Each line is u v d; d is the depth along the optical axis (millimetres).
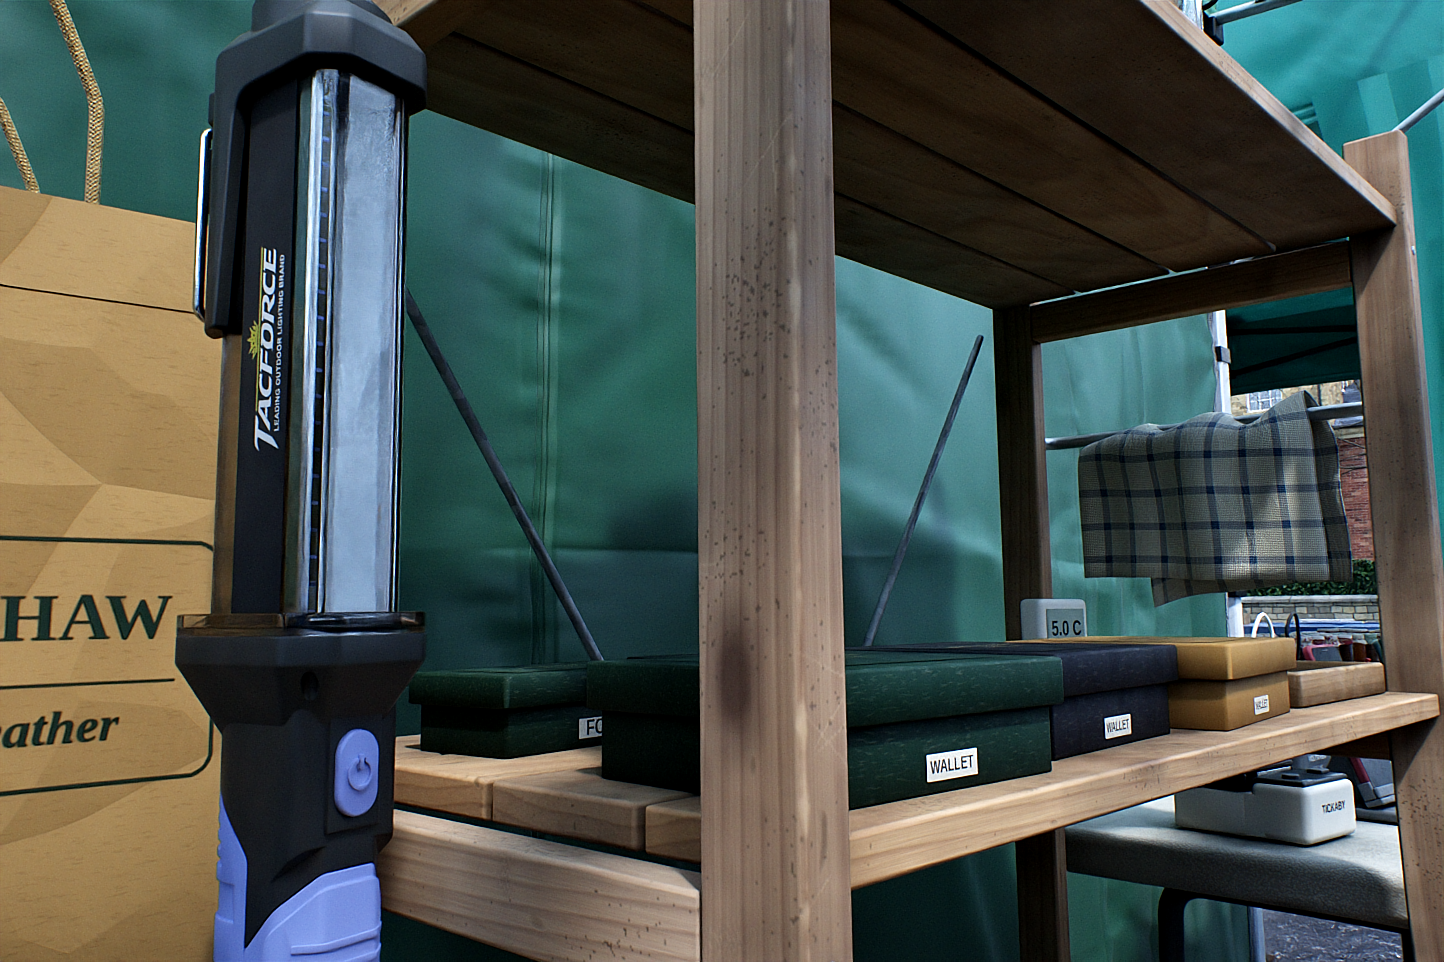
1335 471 954
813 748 310
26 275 344
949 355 1285
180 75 690
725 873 322
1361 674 794
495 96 633
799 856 305
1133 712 546
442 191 821
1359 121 2246
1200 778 510
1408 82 2194
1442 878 819
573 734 533
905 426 1206
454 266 827
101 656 347
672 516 948
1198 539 971
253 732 284
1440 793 823
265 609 286
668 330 971
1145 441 1024
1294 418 953
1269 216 841
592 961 359
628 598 910
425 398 802
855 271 1177
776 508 319
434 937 765
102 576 349
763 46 337
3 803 327
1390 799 1095
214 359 376
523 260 880
